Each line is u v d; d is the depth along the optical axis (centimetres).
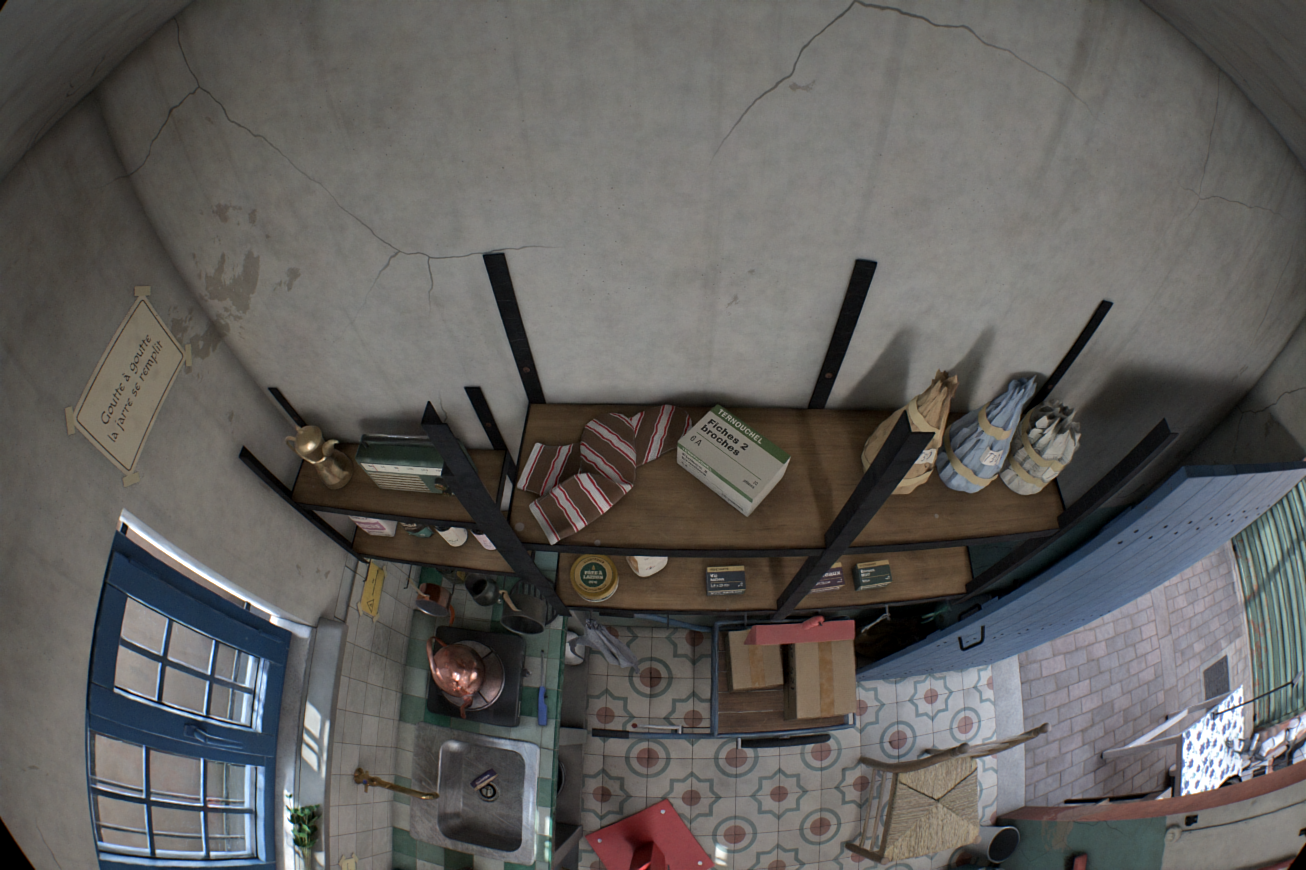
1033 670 206.6
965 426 71.4
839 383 82.7
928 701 206.3
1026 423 71.9
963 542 73.2
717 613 105.4
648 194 55.9
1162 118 33.0
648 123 48.4
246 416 82.9
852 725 158.2
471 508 85.9
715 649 179.0
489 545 117.0
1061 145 42.4
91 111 26.4
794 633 113.3
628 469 79.9
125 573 48.3
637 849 168.9
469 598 159.8
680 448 77.7
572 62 42.4
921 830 134.0
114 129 32.7
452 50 39.9
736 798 186.6
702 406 89.1
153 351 55.0
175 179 44.6
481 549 120.8
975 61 37.2
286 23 32.3
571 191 55.6
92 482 40.3
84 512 37.8
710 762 197.6
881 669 177.5
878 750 194.8
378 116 45.1
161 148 39.4
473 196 55.6
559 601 100.3
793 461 81.9
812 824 175.9
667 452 83.1
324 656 98.1
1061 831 110.8
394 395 88.8
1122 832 76.2
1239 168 31.2
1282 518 159.9
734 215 57.9
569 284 67.5
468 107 45.8
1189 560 87.4
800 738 170.7
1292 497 150.4
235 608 80.5
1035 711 192.5
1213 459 89.6
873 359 77.5
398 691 136.7
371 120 45.4
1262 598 166.0
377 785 100.7
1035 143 43.3
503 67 42.3
